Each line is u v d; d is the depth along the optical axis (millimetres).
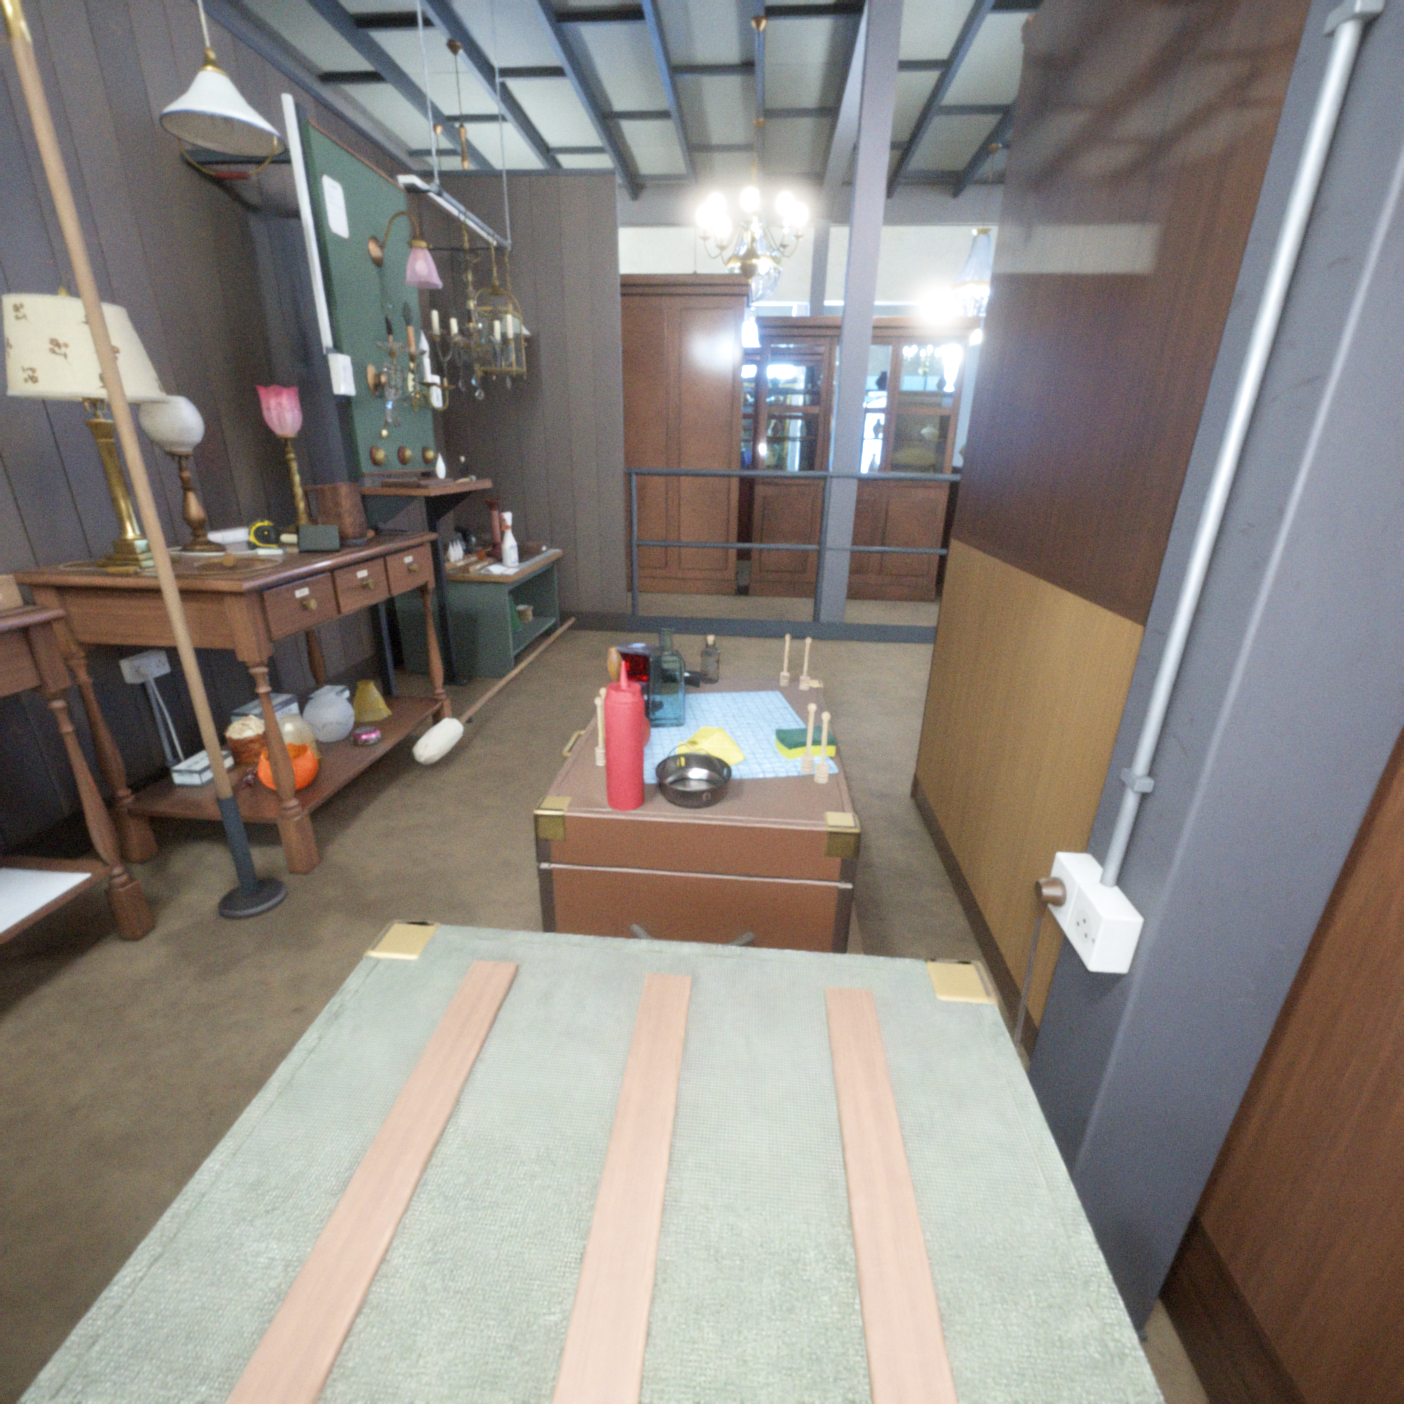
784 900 933
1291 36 739
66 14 1738
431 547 3045
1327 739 581
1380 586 533
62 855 1823
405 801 2196
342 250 2226
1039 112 1437
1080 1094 788
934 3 3724
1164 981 685
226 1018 1360
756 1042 462
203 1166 377
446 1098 410
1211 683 597
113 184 1883
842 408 3702
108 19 1847
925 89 4608
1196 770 612
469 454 3944
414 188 2652
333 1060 443
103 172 1853
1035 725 1315
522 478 3969
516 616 3757
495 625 3276
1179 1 950
